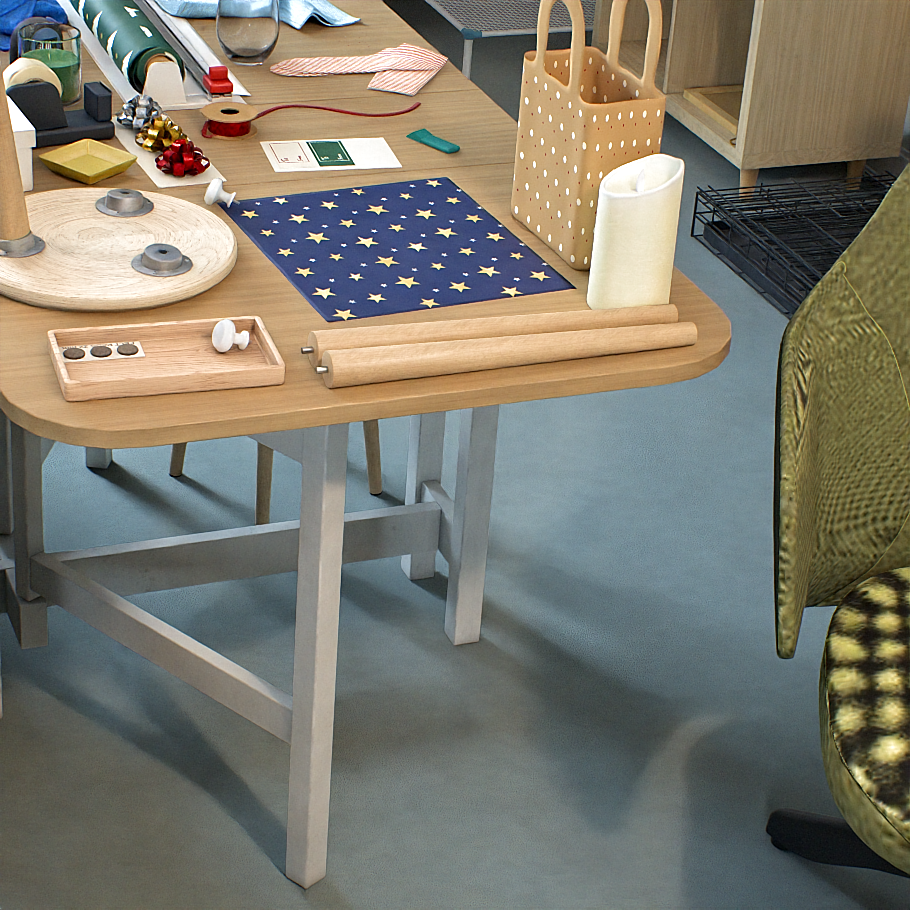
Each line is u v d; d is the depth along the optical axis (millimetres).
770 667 3192
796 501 2264
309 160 2776
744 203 4738
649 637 3240
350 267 2505
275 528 3107
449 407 2264
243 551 3096
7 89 2708
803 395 2382
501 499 3563
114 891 2675
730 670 3179
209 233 2503
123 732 2954
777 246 4503
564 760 2965
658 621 3279
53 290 2346
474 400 2272
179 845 2758
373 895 2700
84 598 2817
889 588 2547
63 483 3515
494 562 3393
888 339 2498
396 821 2828
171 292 2372
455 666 3141
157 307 2377
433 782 2904
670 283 2445
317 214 2632
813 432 2402
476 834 2816
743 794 2926
